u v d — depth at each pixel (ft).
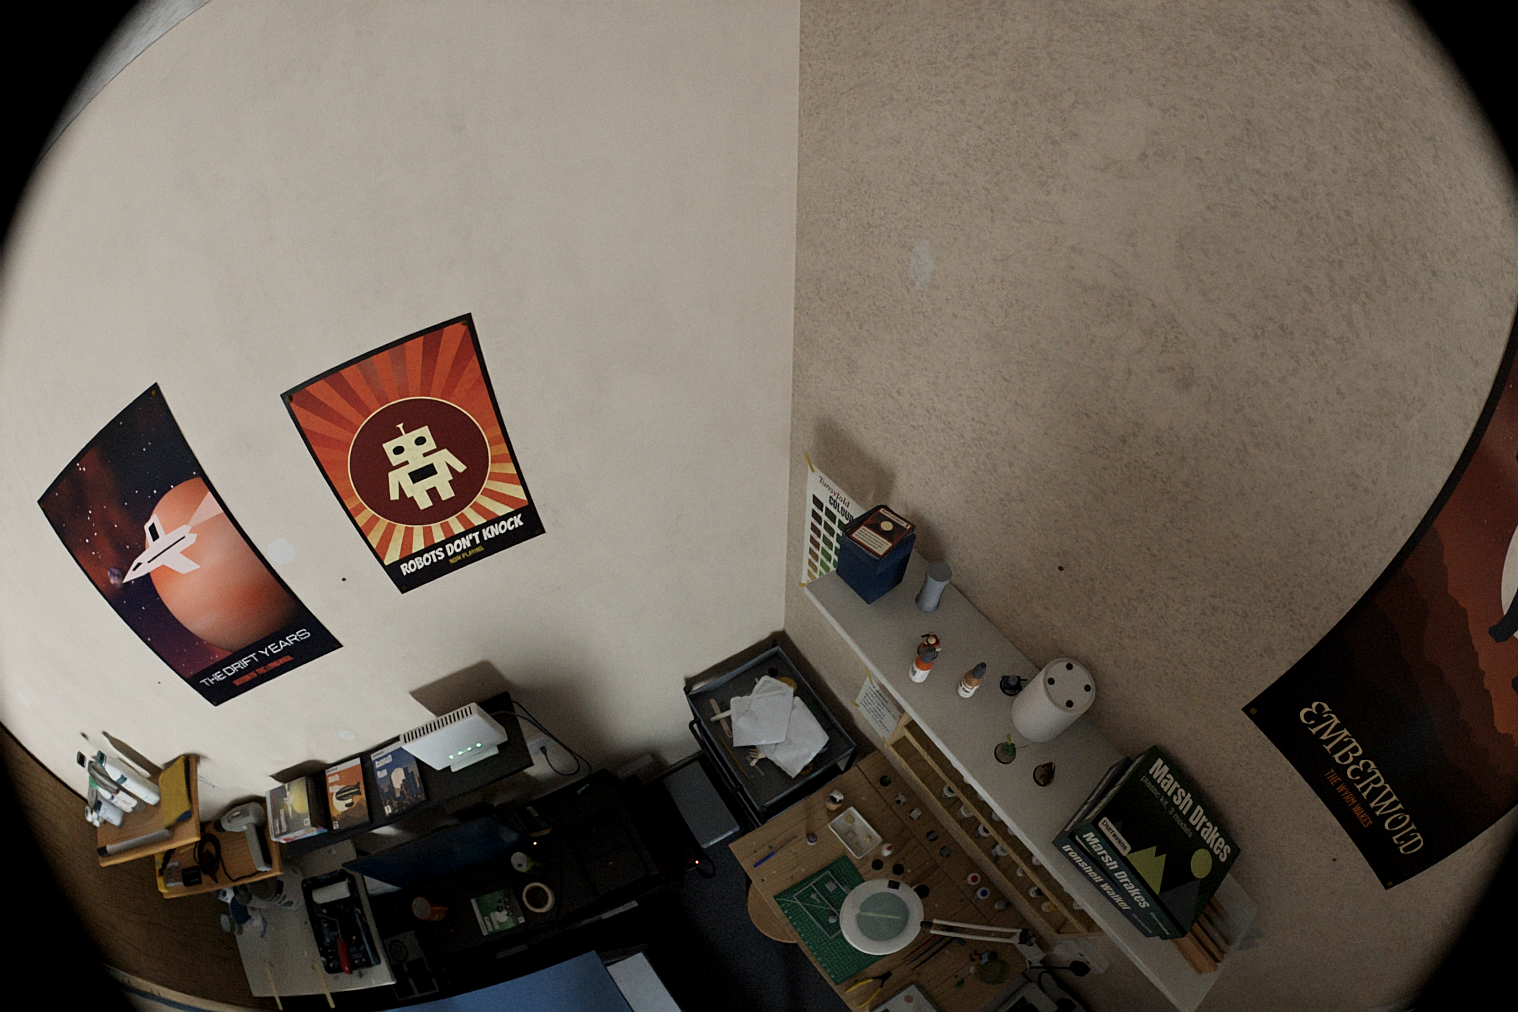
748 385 2.958
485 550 2.557
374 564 2.144
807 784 4.970
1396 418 0.534
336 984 1.857
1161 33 0.624
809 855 3.579
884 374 2.363
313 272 1.245
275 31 0.491
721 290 2.449
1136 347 1.239
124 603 1.004
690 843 5.545
